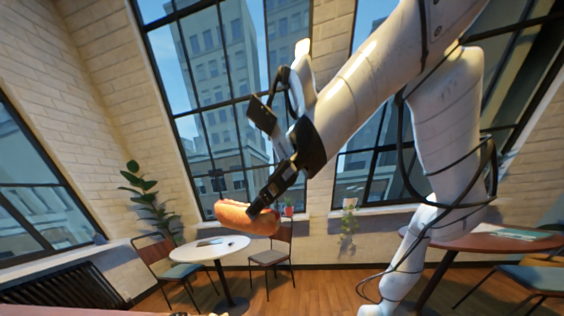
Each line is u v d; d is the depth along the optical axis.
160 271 2.464
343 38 1.215
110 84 1.606
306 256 2.349
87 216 1.691
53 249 1.461
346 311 1.589
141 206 2.142
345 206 1.665
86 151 1.592
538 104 1.275
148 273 2.273
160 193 2.180
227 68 1.459
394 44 0.175
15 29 1.189
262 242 2.334
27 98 1.249
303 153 0.230
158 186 2.121
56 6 1.376
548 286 0.906
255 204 0.266
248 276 2.491
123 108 1.702
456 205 0.290
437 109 0.219
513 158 1.422
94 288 1.588
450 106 0.214
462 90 0.203
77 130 1.526
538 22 1.090
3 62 1.147
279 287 2.113
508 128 1.378
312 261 2.371
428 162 0.271
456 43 0.205
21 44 1.215
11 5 1.169
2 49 1.141
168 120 1.740
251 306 1.824
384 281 0.525
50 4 1.342
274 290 2.063
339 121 0.211
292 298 1.872
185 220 2.344
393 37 0.172
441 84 0.205
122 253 1.939
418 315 1.393
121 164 1.895
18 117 1.255
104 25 1.385
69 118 1.471
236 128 1.695
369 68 0.186
